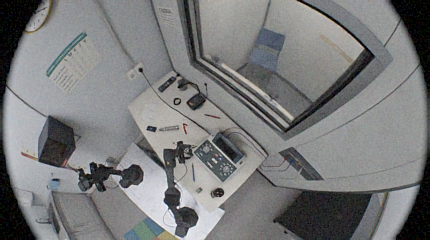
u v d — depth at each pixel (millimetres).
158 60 1047
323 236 444
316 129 400
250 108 678
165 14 558
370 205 275
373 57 97
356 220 293
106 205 1240
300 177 739
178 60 959
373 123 168
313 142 453
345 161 331
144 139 1685
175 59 990
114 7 392
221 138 817
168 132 949
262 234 1165
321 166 487
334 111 288
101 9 331
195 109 1016
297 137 528
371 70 114
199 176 825
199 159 821
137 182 948
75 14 200
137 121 989
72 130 643
